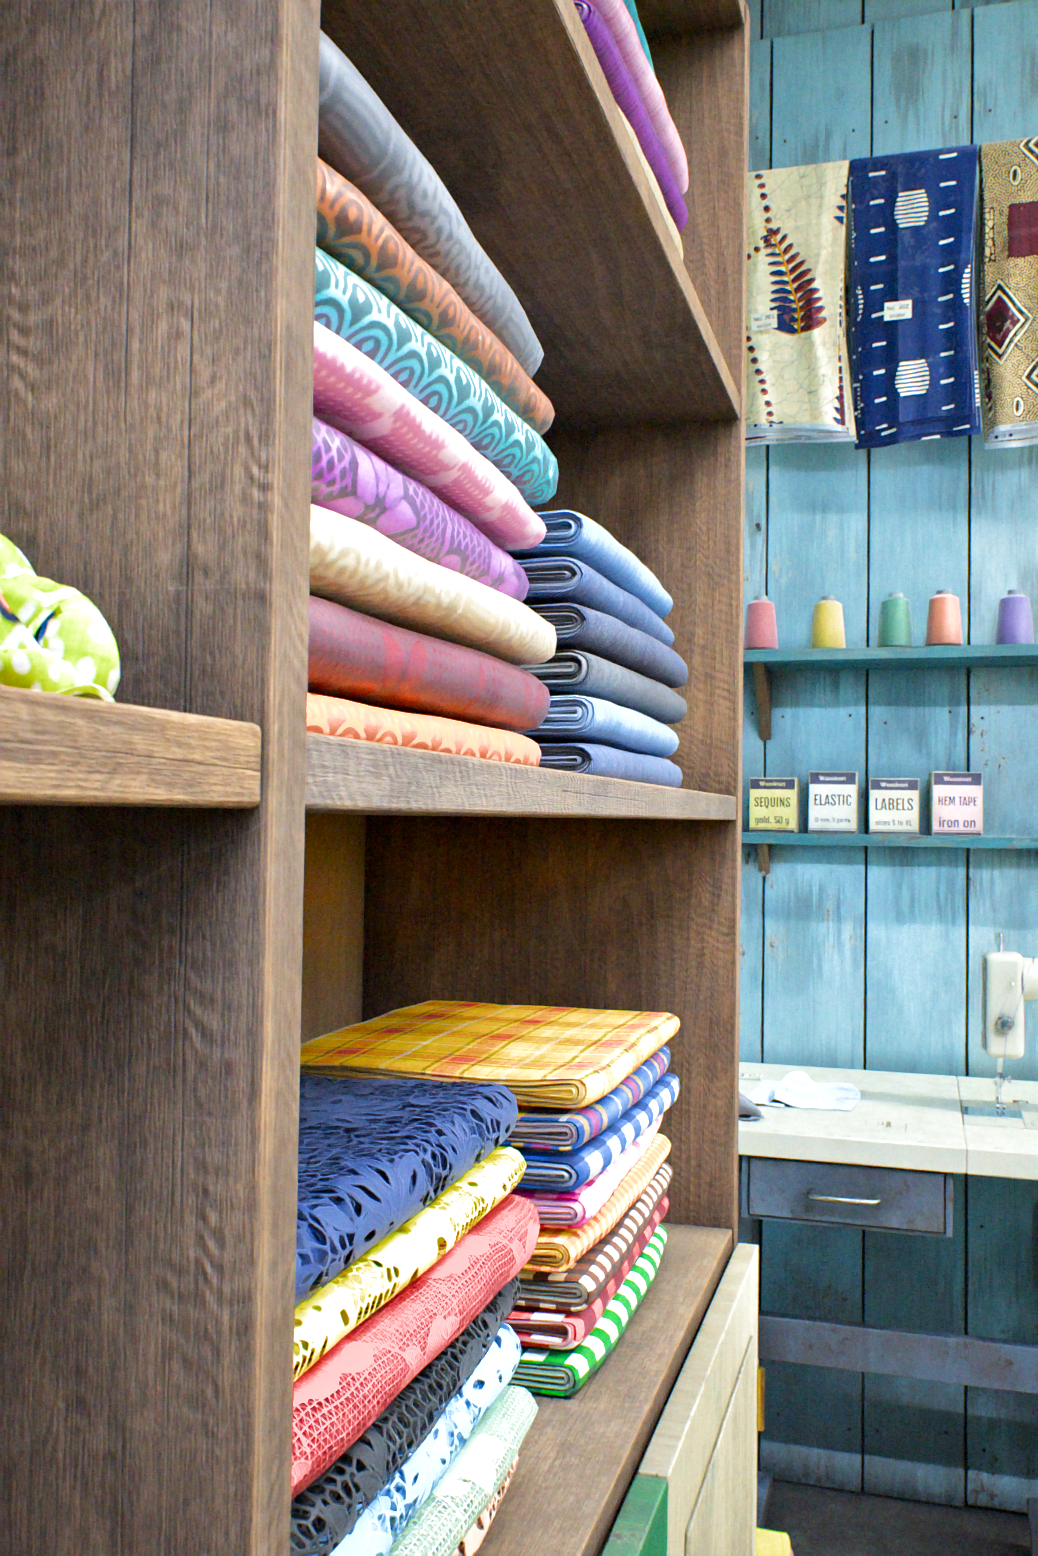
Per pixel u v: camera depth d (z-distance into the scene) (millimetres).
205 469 321
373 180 471
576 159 689
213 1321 313
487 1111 630
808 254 2369
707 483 1136
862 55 2468
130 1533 317
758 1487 2313
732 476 1130
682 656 1137
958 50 2419
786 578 2475
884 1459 2374
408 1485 518
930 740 2393
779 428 2396
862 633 2433
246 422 319
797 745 2459
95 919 326
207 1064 316
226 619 318
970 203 2292
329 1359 465
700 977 1124
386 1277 501
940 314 2304
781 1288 2435
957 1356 2072
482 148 679
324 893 1133
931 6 2476
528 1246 638
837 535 2451
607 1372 817
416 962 1196
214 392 321
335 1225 458
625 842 1146
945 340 2303
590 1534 634
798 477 2475
